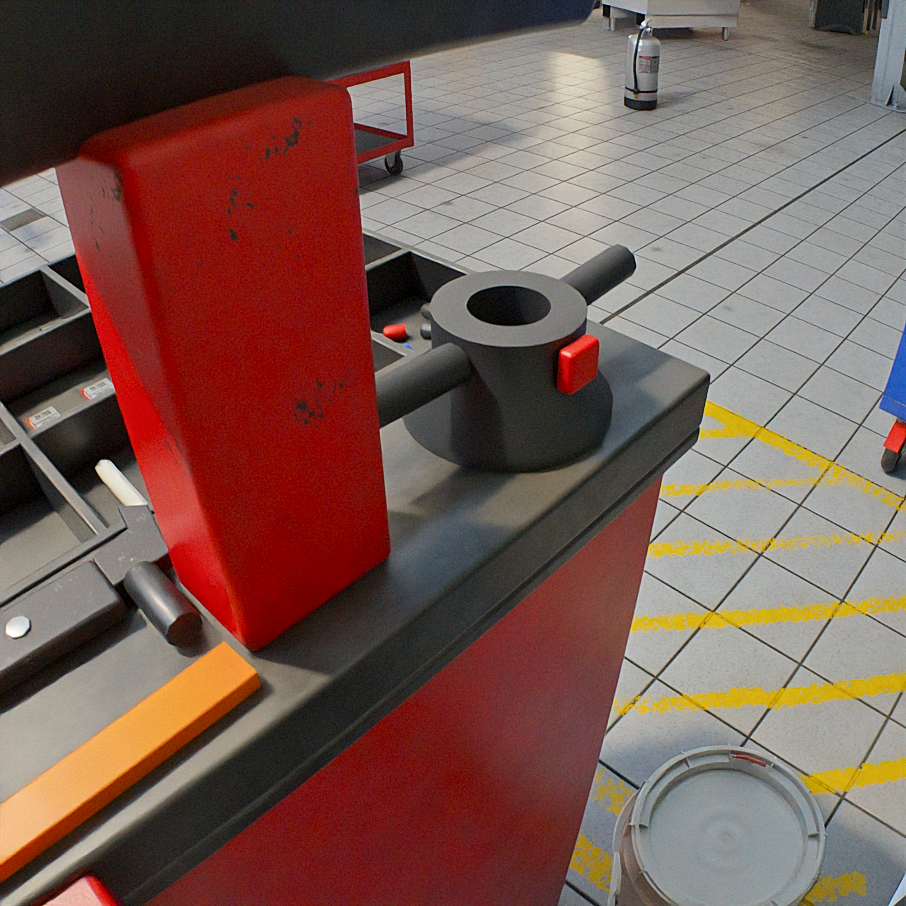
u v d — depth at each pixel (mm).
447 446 403
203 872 319
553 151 3492
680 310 2337
